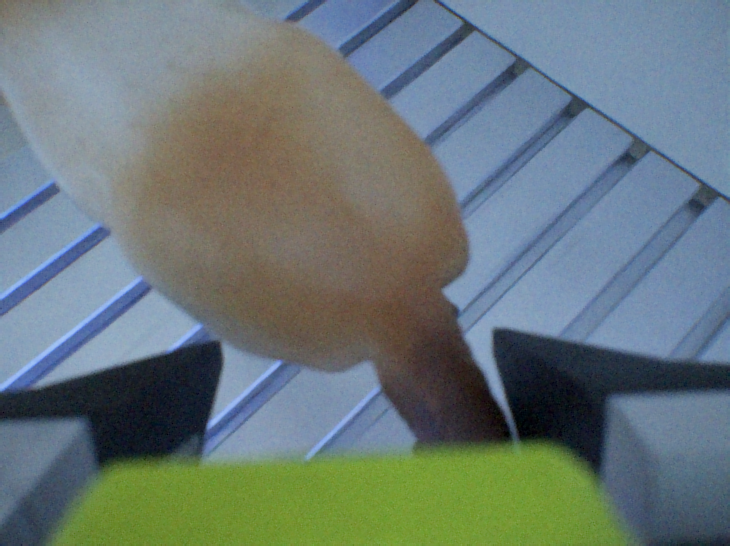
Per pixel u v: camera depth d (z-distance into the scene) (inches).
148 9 3.80
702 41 10.29
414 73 14.26
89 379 3.65
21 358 11.28
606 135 12.85
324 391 10.82
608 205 12.16
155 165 3.41
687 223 12.45
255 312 3.62
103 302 11.69
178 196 3.38
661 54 11.04
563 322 11.18
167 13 3.79
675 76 11.13
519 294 11.44
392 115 3.87
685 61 10.78
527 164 12.63
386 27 14.35
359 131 3.63
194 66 3.54
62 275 11.96
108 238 12.27
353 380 10.88
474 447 4.11
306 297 3.58
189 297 3.63
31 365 11.27
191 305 3.67
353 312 3.67
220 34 3.68
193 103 3.45
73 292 11.80
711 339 11.00
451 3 14.32
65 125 3.90
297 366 11.51
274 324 3.68
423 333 3.71
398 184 3.70
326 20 14.51
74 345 11.78
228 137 3.39
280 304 3.59
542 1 12.26
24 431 2.61
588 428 2.94
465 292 11.50
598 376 3.14
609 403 2.68
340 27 14.40
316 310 3.63
